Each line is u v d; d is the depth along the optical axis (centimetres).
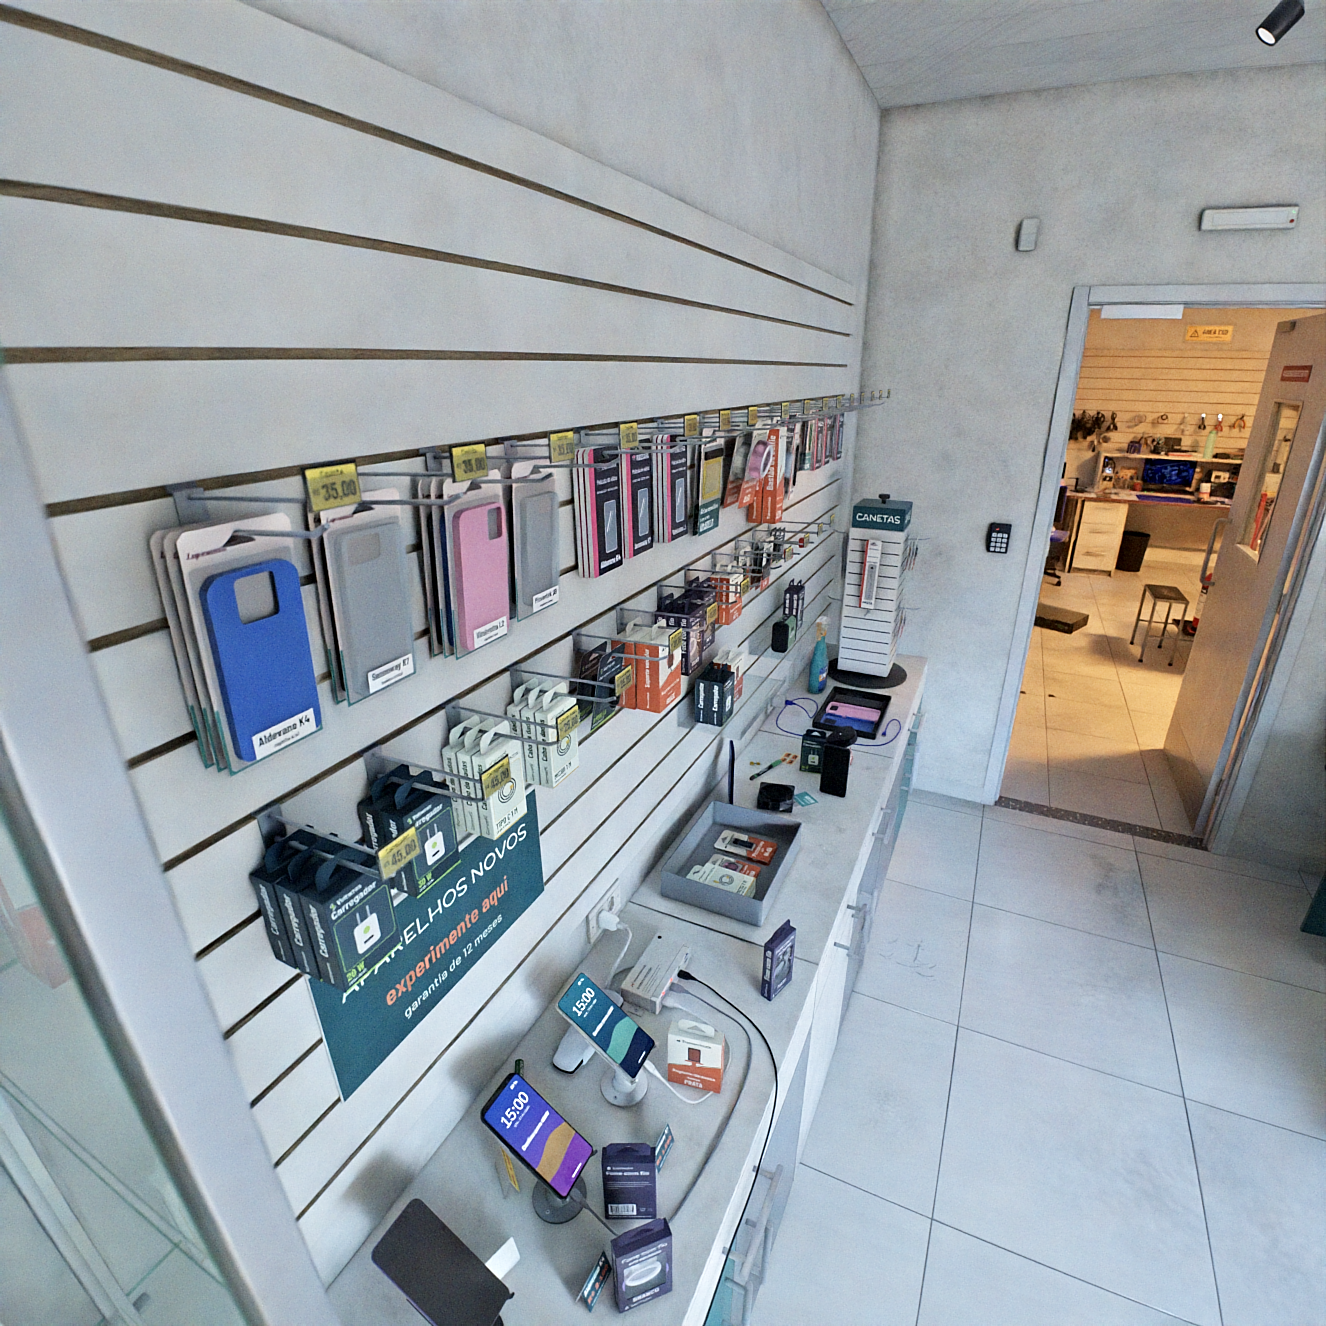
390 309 69.3
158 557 51.6
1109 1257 149.7
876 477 291.6
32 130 41.5
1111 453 662.8
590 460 101.1
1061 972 227.1
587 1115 106.5
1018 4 170.4
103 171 45.4
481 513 77.3
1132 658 477.5
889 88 227.1
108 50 45.1
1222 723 281.1
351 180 62.7
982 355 259.4
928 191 248.7
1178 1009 211.5
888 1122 181.9
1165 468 657.7
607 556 109.6
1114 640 510.0
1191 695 328.8
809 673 246.2
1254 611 266.3
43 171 42.4
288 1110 73.2
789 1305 144.1
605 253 101.7
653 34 106.3
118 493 51.2
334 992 76.6
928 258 256.1
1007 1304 142.6
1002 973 227.6
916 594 300.8
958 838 295.5
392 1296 83.8
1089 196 228.6
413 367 73.2
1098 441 687.0
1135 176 221.2
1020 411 260.1
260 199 55.6
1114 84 215.2
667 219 116.4
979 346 258.8
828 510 262.3
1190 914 249.6
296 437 62.4
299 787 70.3
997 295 250.6
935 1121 181.7
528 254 86.5
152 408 51.2
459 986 98.0
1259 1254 147.8
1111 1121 179.4
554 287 92.3
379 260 67.1
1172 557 692.2
